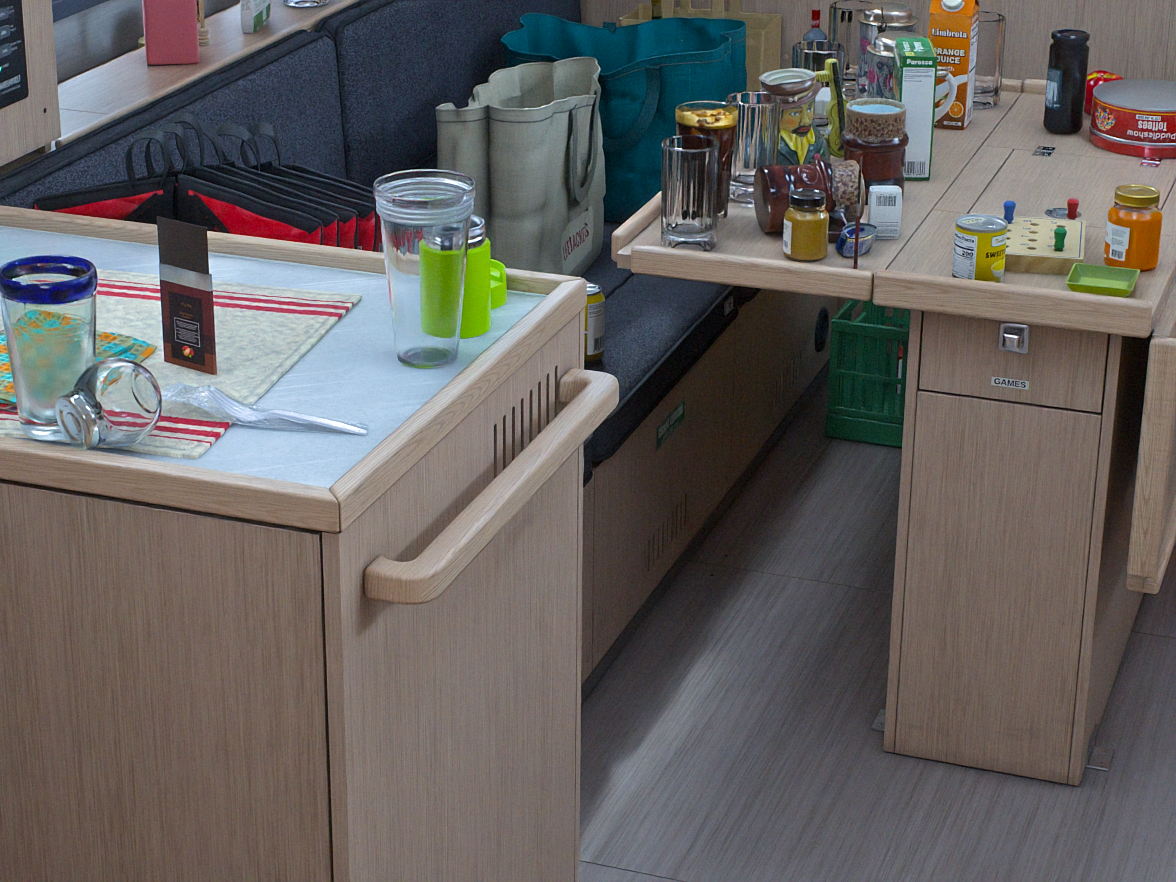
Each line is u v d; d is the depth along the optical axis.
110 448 2.244
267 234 2.856
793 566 4.120
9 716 2.307
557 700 2.750
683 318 3.932
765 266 3.279
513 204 3.812
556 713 2.753
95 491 2.178
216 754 2.239
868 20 4.006
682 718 3.635
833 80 3.730
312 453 2.238
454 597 2.397
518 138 3.775
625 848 3.304
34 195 3.094
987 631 3.424
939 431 3.343
